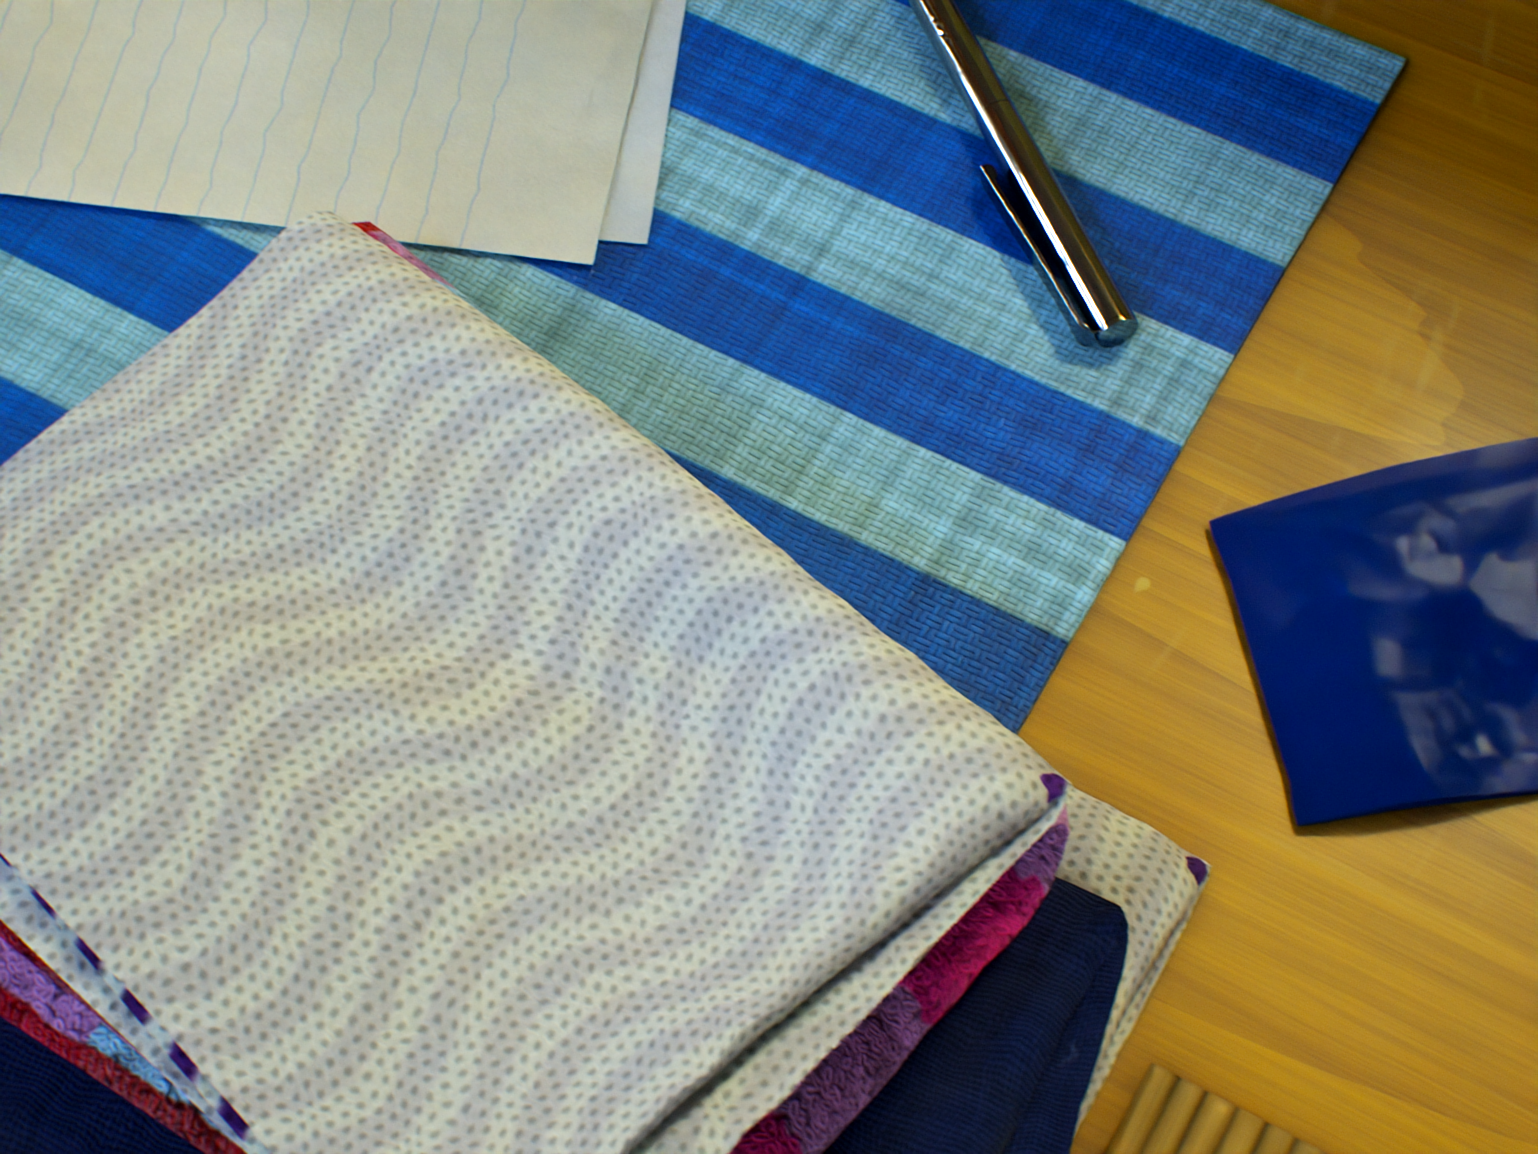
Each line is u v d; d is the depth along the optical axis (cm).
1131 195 45.7
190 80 46.8
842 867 34.6
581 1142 32.8
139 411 41.0
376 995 34.9
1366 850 39.4
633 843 36.0
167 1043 34.8
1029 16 47.9
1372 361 44.1
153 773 36.6
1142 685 40.9
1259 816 39.7
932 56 47.4
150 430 40.6
